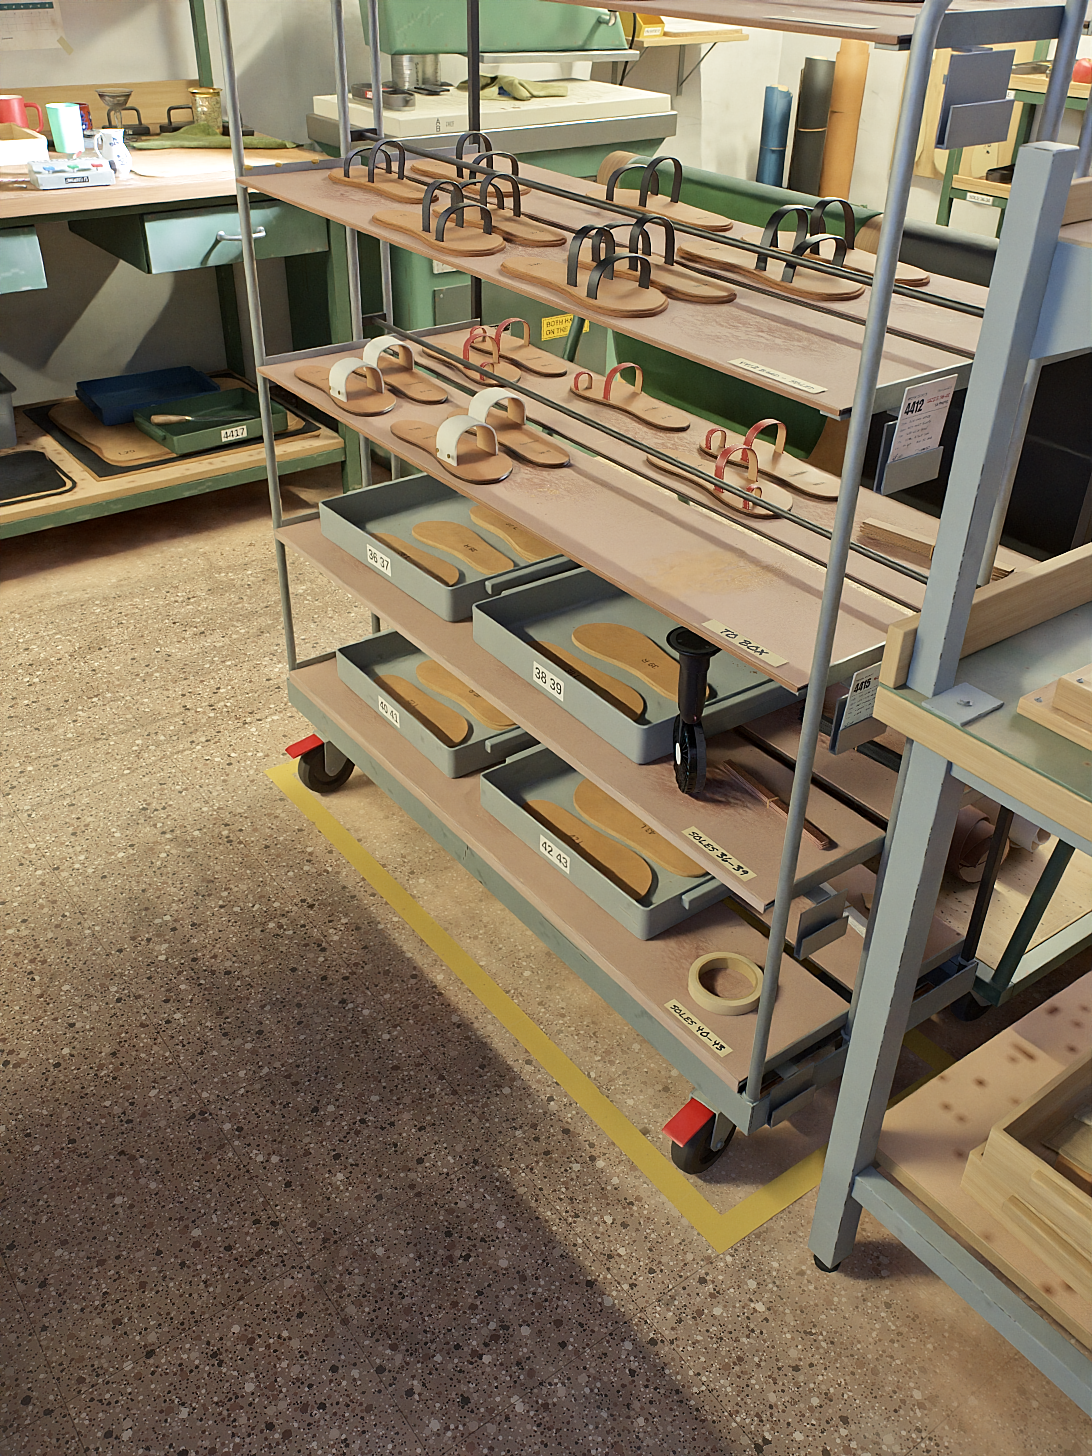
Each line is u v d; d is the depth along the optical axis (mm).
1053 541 1798
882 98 4441
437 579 2025
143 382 3669
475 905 2178
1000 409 1000
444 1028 1942
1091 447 1708
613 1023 1957
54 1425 1440
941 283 1460
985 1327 1559
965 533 1056
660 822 1528
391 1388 1480
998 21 995
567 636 1897
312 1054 1894
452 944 2095
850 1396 1484
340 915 2150
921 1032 1956
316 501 3592
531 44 3585
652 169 1719
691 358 1227
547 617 1945
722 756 1648
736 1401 1476
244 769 2499
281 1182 1708
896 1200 1472
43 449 3335
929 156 4347
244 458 3317
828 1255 1585
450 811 2009
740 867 1458
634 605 1984
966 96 980
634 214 1547
